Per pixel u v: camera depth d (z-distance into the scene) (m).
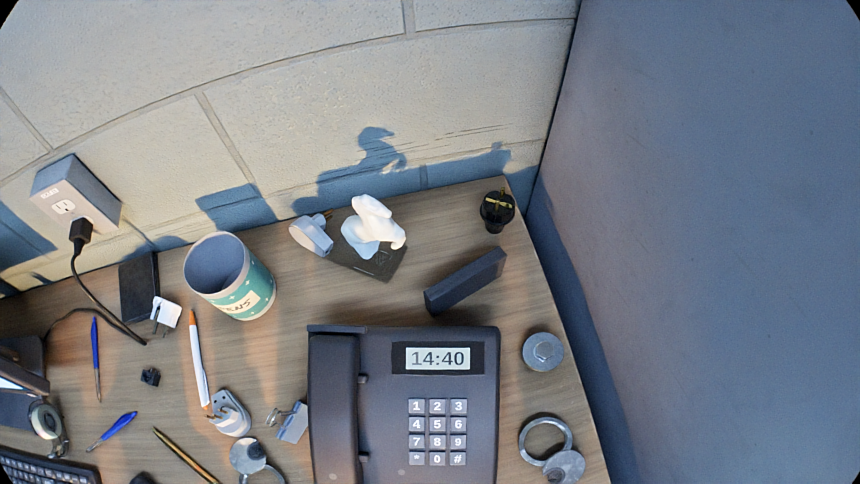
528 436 0.438
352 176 0.530
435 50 0.377
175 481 0.408
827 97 0.127
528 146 0.552
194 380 0.473
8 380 0.290
